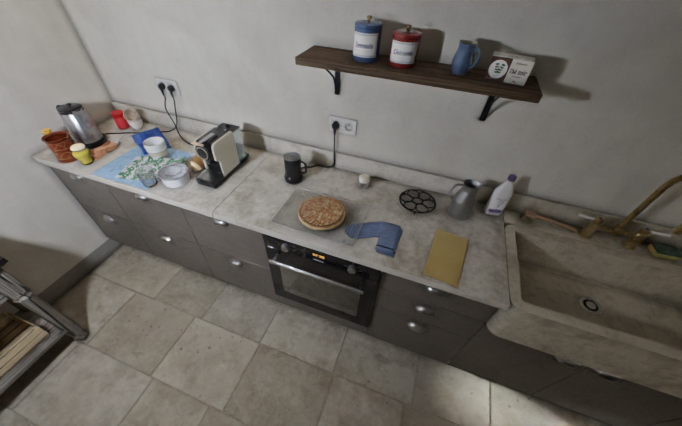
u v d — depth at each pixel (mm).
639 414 1316
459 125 1289
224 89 1605
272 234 1317
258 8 1257
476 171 1406
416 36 1011
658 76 958
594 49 969
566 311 1280
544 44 1005
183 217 1587
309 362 1773
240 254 1642
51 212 1834
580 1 907
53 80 1661
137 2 1439
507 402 1653
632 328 1233
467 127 1283
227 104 1668
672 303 1316
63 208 1892
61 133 1607
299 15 1218
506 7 976
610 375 1178
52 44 1613
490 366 1497
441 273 1164
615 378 1174
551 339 1116
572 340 1076
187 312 1980
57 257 1940
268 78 1465
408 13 1082
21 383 1642
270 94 1523
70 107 1608
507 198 1339
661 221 1260
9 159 1577
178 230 1716
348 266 1286
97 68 1841
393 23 1120
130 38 1598
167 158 1642
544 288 1361
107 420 1533
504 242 1300
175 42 1515
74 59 1727
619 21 906
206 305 2019
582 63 1004
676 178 1051
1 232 1630
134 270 2204
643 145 1100
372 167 1580
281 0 1204
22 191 1668
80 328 1778
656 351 970
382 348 1848
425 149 1423
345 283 1406
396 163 1535
